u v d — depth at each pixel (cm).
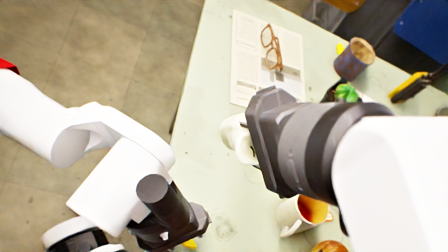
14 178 121.2
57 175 127.7
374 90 104.6
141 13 163.4
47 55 138.4
